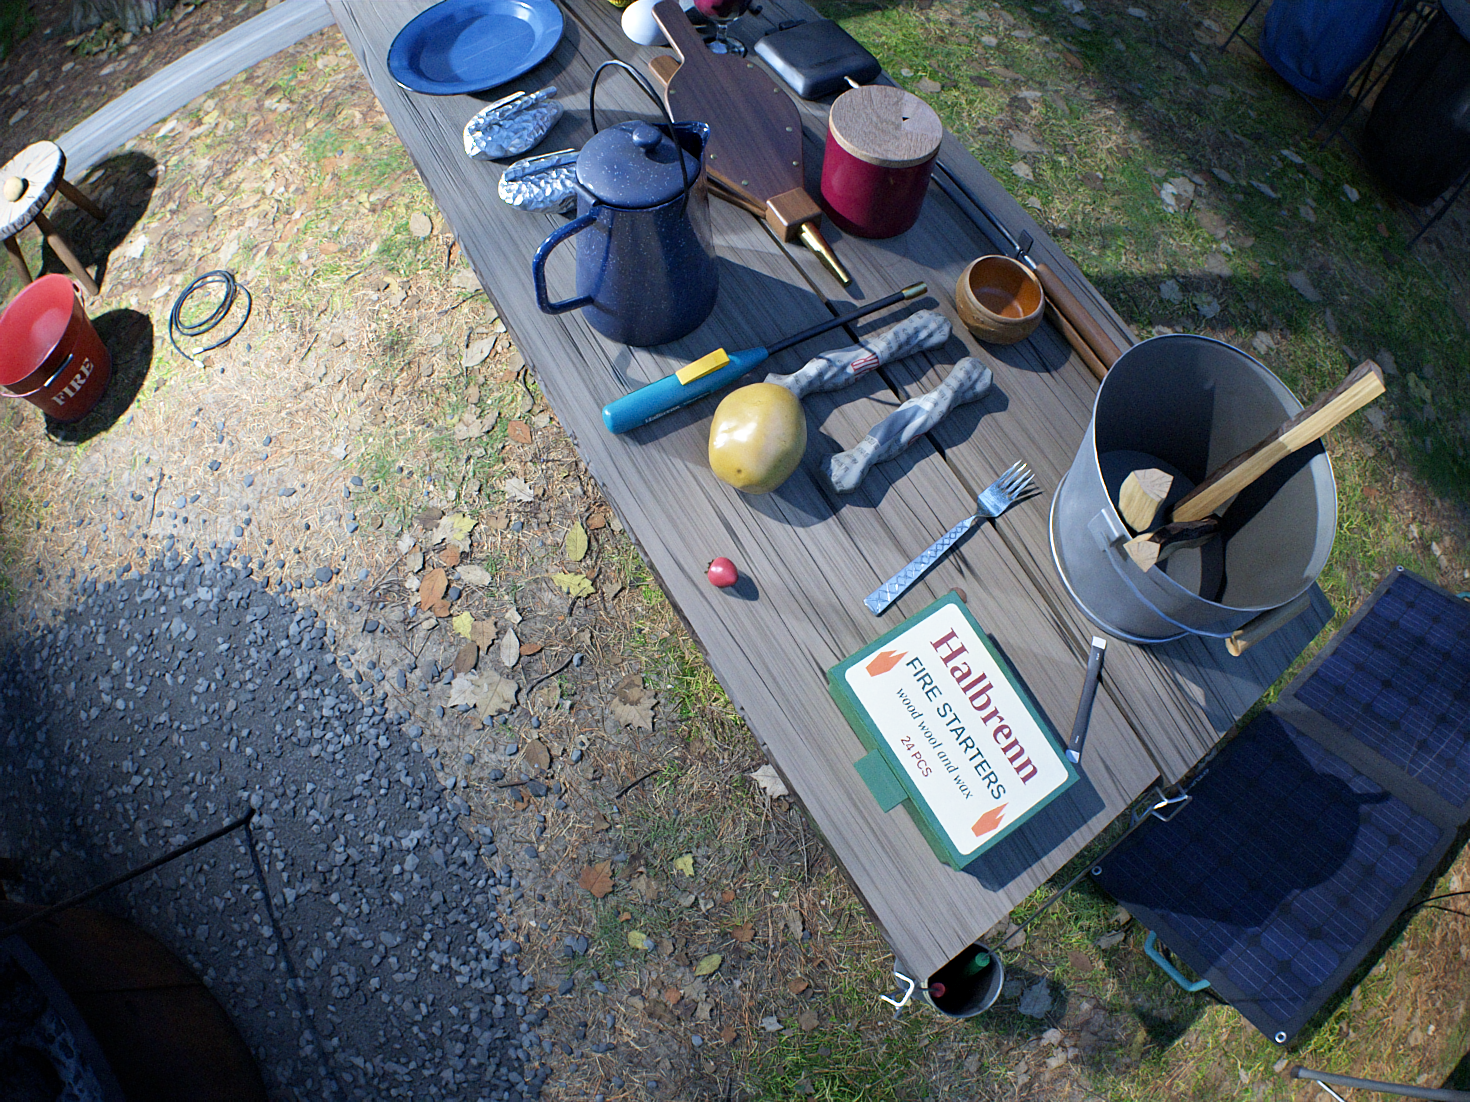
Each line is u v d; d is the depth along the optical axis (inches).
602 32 39.59
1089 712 28.72
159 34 85.57
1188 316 72.34
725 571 28.98
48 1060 38.20
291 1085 48.07
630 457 31.32
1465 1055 48.82
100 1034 34.33
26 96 83.08
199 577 60.50
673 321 31.81
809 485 31.20
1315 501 25.34
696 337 33.13
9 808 52.68
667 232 28.00
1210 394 28.05
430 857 54.60
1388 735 52.68
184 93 78.56
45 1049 38.48
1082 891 55.38
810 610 29.65
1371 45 72.81
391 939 52.46
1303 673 60.63
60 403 61.45
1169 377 27.91
